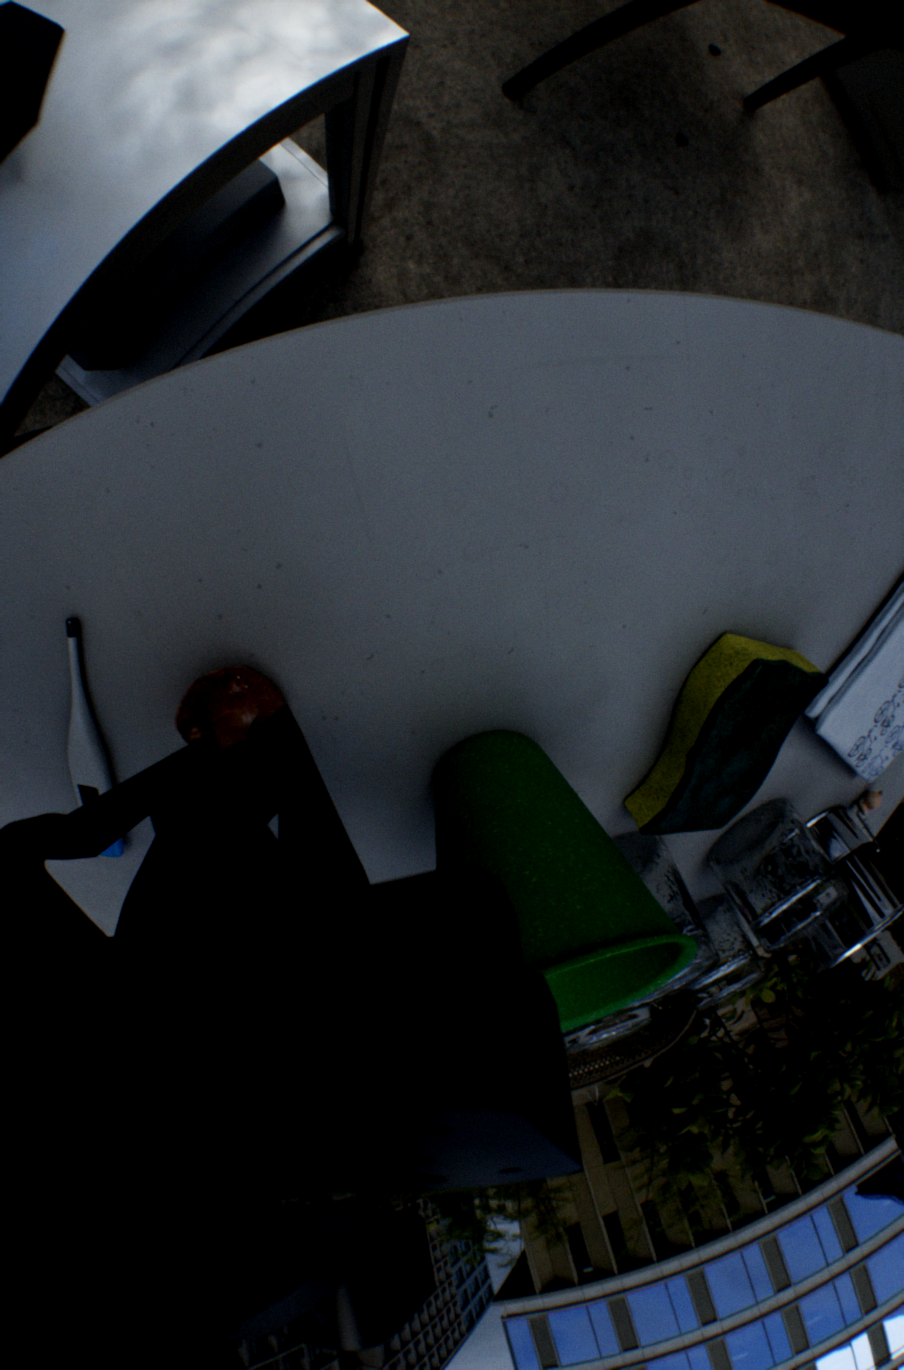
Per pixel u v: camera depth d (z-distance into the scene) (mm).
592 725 201
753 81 310
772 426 131
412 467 128
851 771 301
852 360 115
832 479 146
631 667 186
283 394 109
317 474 124
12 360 188
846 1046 947
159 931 51
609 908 112
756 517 153
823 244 557
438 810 177
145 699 155
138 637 141
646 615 172
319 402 112
